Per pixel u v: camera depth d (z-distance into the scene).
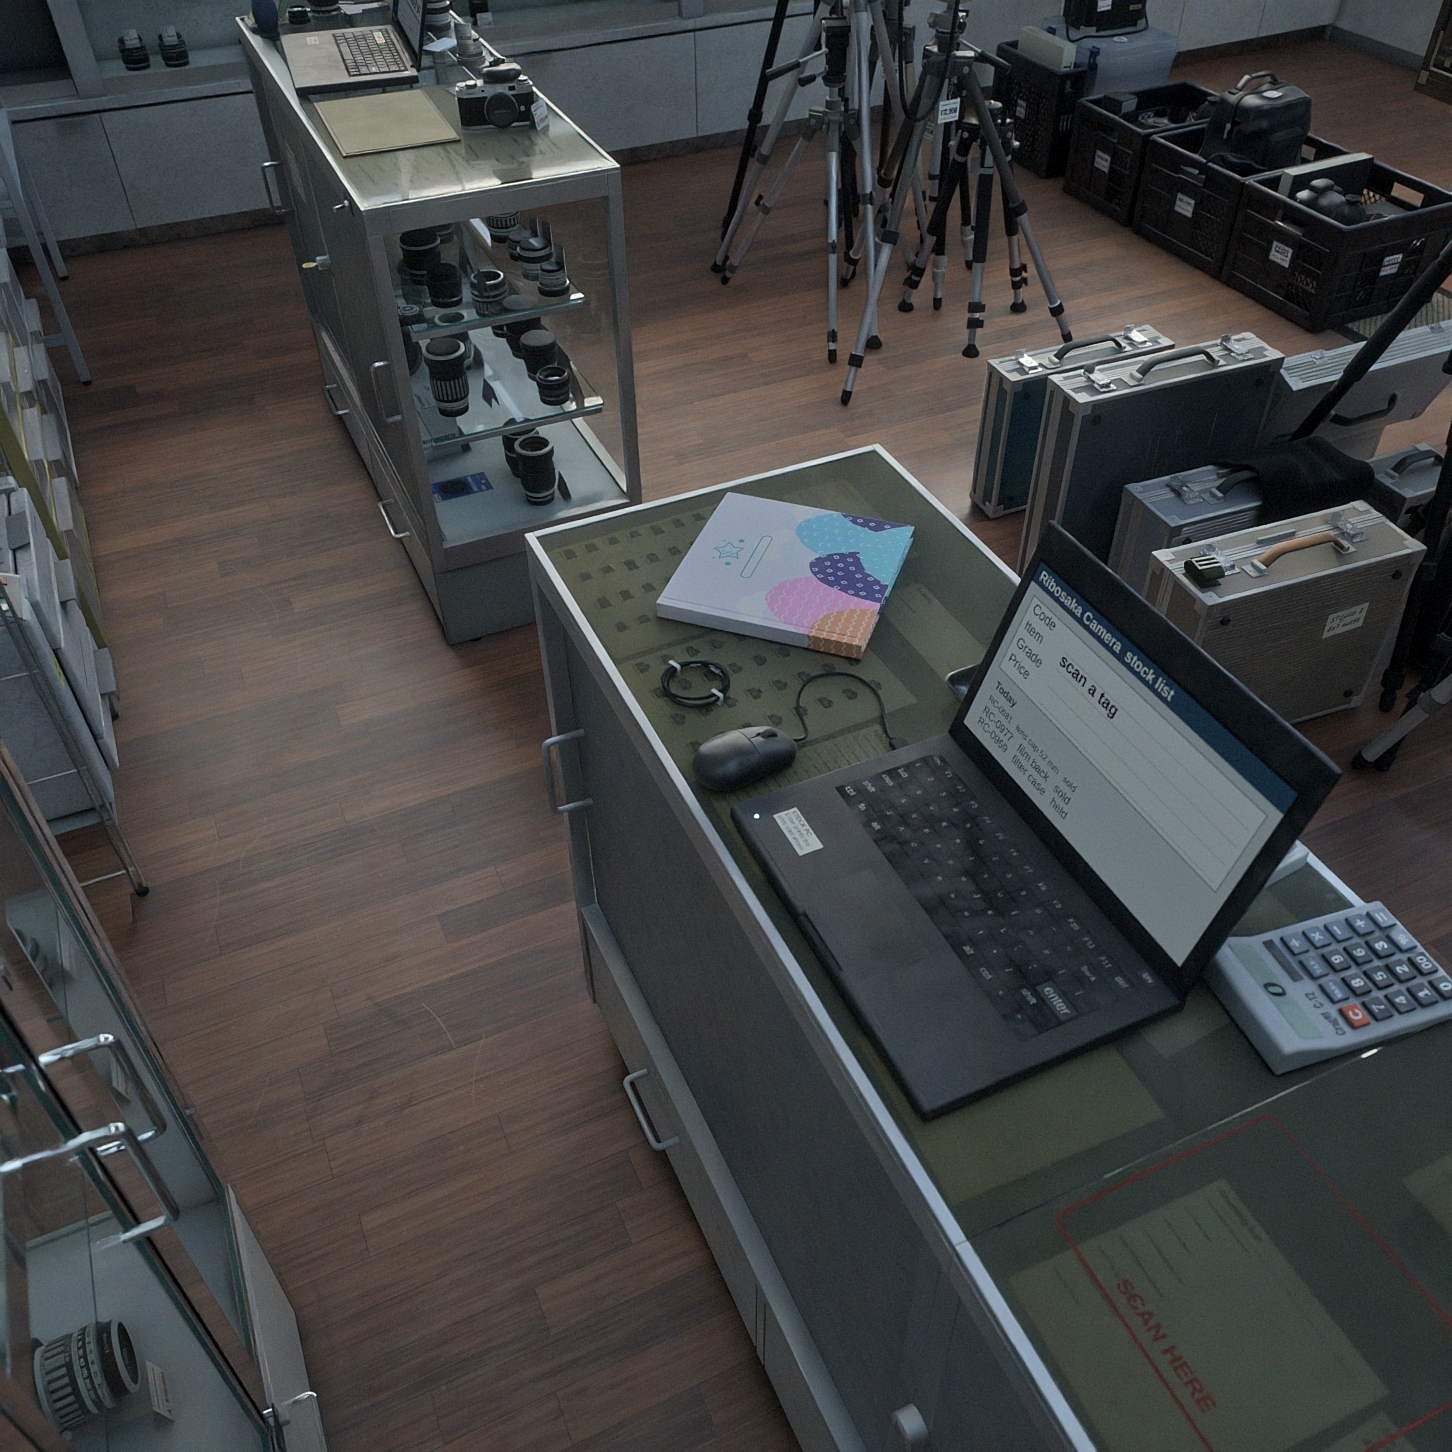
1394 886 2.269
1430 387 2.850
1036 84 4.554
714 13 4.600
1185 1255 0.853
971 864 1.074
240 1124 1.956
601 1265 1.792
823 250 4.248
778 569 1.375
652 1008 1.716
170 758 2.535
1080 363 2.912
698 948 1.381
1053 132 4.556
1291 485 2.504
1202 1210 0.876
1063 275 4.086
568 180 2.259
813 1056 1.111
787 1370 1.485
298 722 2.607
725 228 4.250
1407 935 1.016
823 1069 1.095
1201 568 2.256
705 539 1.417
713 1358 1.701
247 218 4.398
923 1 4.872
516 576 2.738
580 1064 2.023
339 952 2.187
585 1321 1.737
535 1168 1.897
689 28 4.573
